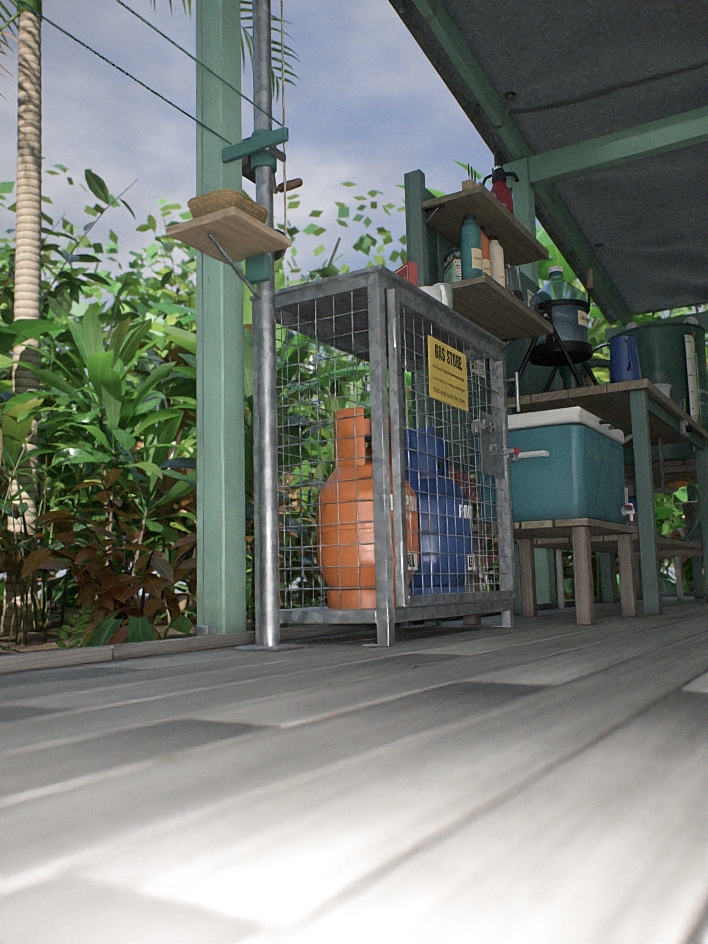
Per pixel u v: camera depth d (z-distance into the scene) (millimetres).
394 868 413
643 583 3127
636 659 1434
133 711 971
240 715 918
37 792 593
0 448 4073
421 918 351
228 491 2063
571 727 793
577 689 1067
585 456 2632
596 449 2746
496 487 2481
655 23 3549
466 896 374
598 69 3878
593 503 2678
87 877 415
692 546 4127
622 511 2978
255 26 2051
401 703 979
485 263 2939
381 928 341
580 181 4756
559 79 3962
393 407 1953
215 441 2074
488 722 833
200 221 1784
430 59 3871
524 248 3289
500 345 2616
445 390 2199
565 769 618
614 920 344
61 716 947
